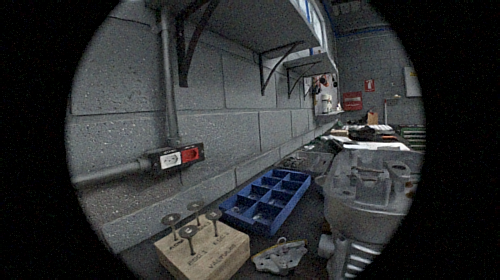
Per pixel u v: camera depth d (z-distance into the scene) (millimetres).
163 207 360
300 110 1165
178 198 393
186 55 368
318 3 1994
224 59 526
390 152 279
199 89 445
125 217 292
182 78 398
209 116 476
